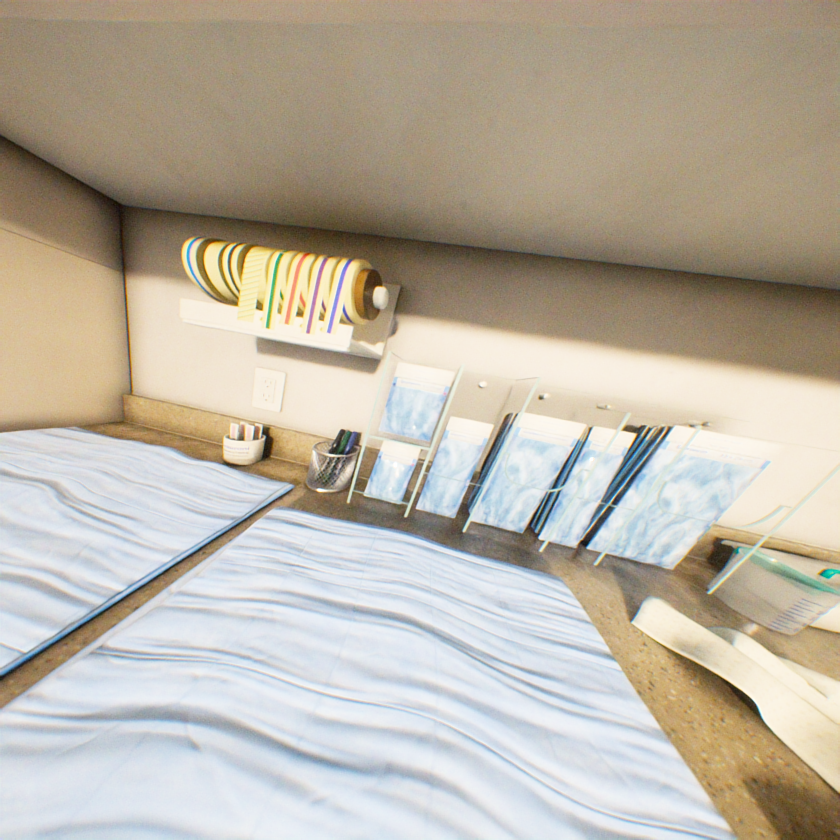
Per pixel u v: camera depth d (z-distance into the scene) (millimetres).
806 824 134
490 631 192
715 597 313
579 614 225
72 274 399
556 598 238
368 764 116
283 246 396
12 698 127
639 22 80
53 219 364
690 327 336
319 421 475
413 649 170
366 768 115
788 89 142
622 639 227
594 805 116
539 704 150
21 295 361
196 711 123
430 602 209
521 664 172
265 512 314
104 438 417
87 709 116
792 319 316
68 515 236
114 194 390
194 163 289
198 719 120
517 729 137
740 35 126
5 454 320
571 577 300
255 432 451
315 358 440
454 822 104
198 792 101
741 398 349
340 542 260
